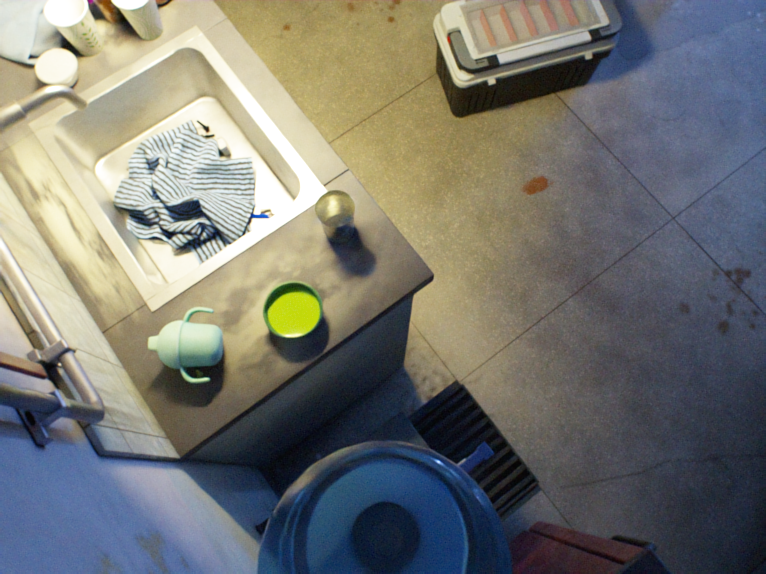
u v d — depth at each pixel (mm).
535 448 1896
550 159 2175
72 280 1168
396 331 1424
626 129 2209
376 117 2223
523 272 2057
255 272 1172
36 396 626
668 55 2297
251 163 1365
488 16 2043
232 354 1128
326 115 2225
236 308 1152
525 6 2002
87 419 742
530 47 1952
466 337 1994
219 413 1098
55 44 1266
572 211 2119
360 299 1157
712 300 2030
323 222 1184
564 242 2087
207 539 967
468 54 1941
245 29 2329
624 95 2249
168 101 1412
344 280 1168
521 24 2038
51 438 666
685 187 2145
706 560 1806
